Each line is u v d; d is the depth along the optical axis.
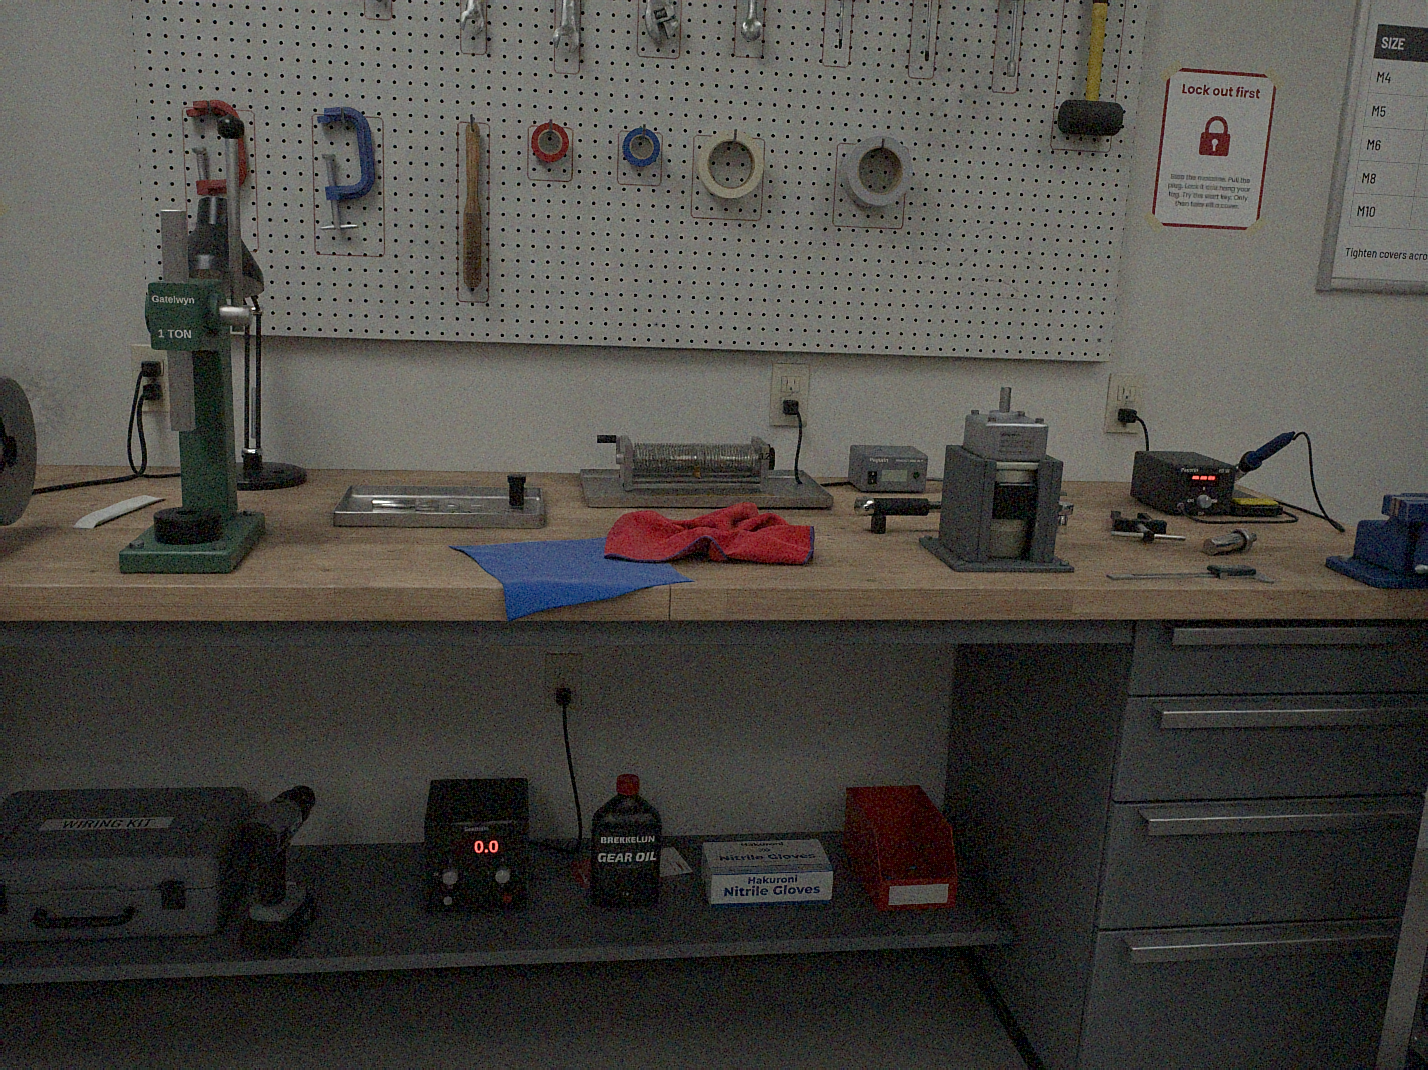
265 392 2.223
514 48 2.132
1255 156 2.386
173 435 2.217
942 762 2.578
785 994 2.332
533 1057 2.122
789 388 2.357
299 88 2.097
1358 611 1.765
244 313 1.605
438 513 1.859
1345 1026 1.987
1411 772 1.897
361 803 2.419
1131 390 2.448
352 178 2.141
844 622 1.716
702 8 2.161
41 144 2.082
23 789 2.319
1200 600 1.725
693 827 2.530
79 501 1.928
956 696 2.489
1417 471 2.586
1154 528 2.022
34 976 1.949
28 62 2.052
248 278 1.901
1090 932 1.903
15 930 2.005
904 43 2.222
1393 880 1.937
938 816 2.333
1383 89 2.388
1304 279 2.456
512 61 2.136
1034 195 2.317
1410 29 2.369
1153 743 1.821
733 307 2.283
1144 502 2.282
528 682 2.412
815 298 2.301
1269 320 2.465
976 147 2.282
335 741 2.384
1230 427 2.504
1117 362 2.439
